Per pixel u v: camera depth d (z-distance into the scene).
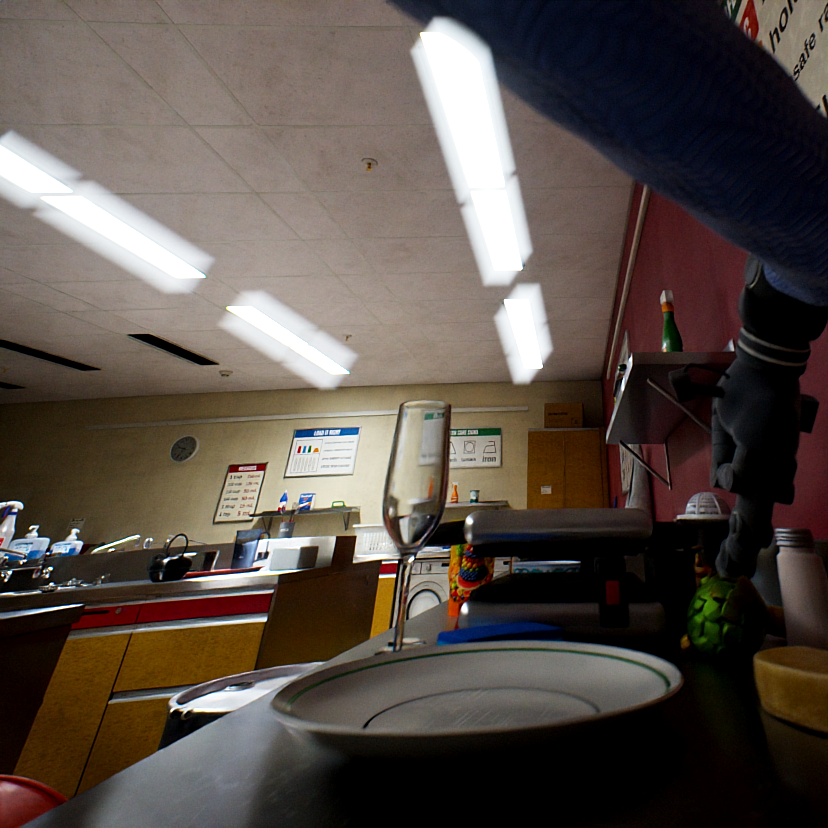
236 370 6.535
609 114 0.251
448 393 7.324
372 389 7.378
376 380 7.151
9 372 6.264
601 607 0.601
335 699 0.397
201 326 5.199
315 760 0.341
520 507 6.707
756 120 0.274
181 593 2.881
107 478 7.024
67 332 5.236
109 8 2.154
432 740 0.278
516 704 0.398
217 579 2.865
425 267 4.157
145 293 4.502
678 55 0.237
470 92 2.517
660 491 2.546
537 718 0.368
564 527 0.635
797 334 0.508
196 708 1.343
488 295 4.670
